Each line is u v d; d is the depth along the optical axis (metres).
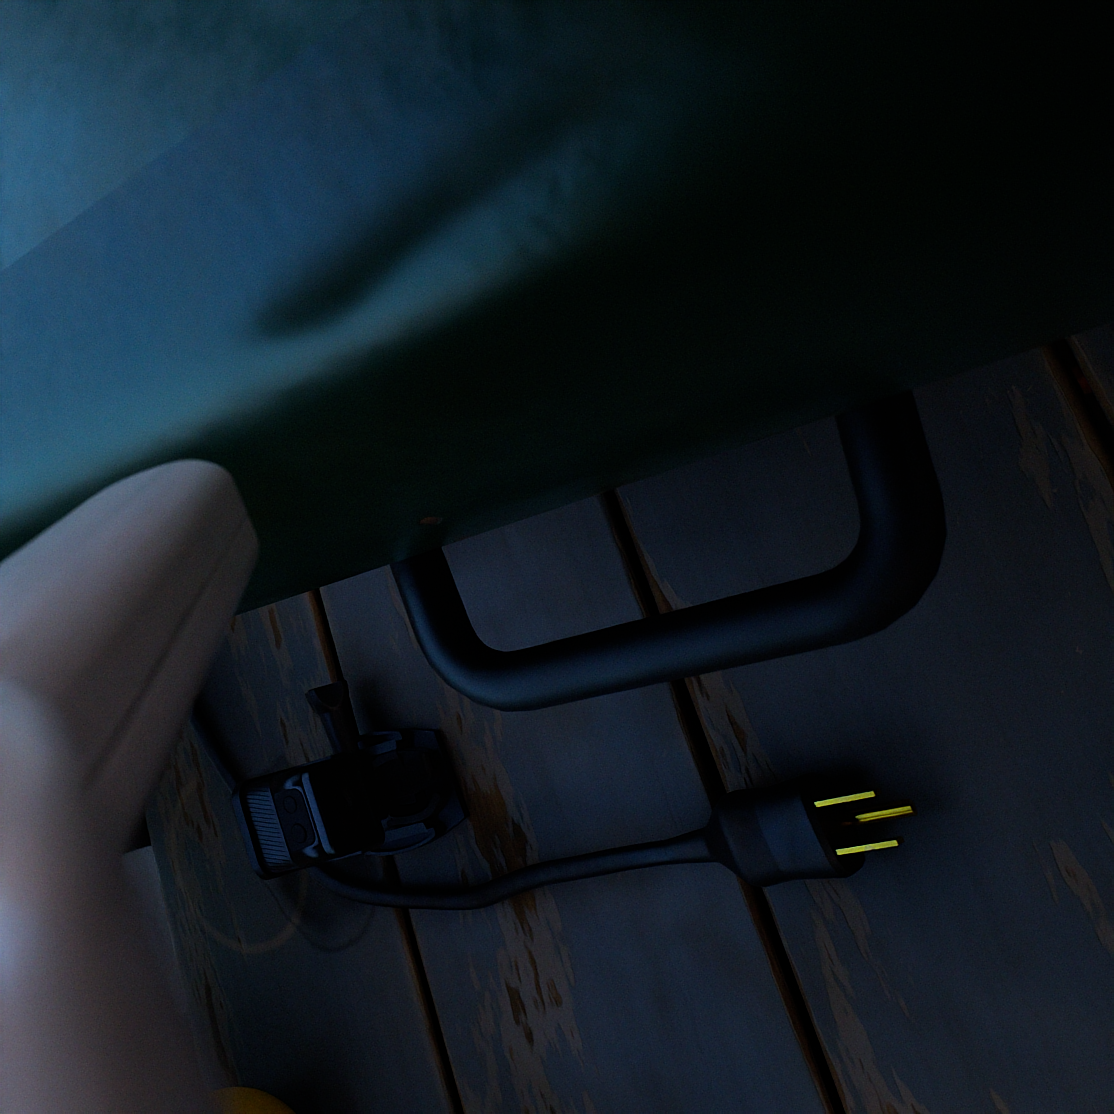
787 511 0.359
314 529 0.240
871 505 0.223
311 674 0.481
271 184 0.181
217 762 0.503
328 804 0.399
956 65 0.133
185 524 0.134
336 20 0.170
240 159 0.184
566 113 0.151
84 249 0.208
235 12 0.185
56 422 0.220
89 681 0.085
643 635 0.250
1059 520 0.312
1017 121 0.134
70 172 0.210
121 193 0.201
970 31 0.130
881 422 0.223
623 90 0.146
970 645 0.323
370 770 0.444
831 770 0.345
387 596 0.458
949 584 0.328
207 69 0.188
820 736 0.347
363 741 0.455
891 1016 0.329
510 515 0.249
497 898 0.406
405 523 0.238
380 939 0.448
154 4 0.198
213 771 0.514
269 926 0.486
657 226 0.156
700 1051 0.364
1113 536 0.303
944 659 0.327
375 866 0.452
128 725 0.090
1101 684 0.303
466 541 0.435
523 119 0.155
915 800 0.329
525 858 0.409
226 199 0.187
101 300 0.208
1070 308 0.172
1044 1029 0.305
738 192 0.150
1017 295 0.167
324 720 0.449
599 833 0.392
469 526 0.251
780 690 0.356
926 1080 0.322
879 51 0.134
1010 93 0.133
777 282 0.161
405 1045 0.437
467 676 0.278
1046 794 0.309
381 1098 0.442
